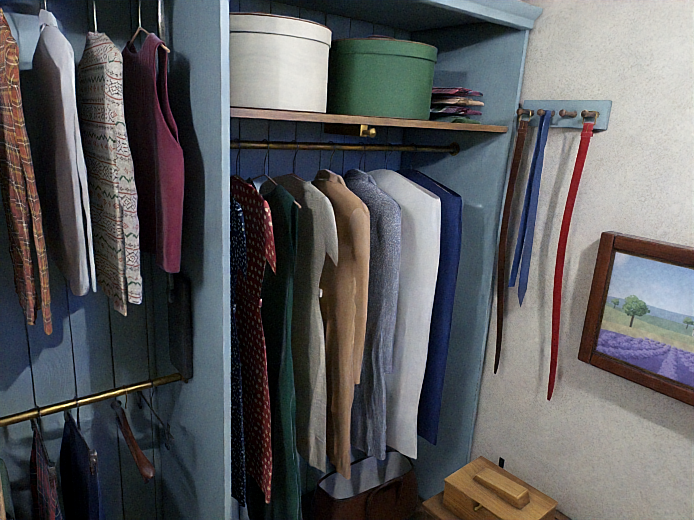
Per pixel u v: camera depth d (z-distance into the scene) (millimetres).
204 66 1228
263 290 1642
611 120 1631
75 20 1447
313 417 1740
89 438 1765
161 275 1676
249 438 1699
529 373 1984
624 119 1600
